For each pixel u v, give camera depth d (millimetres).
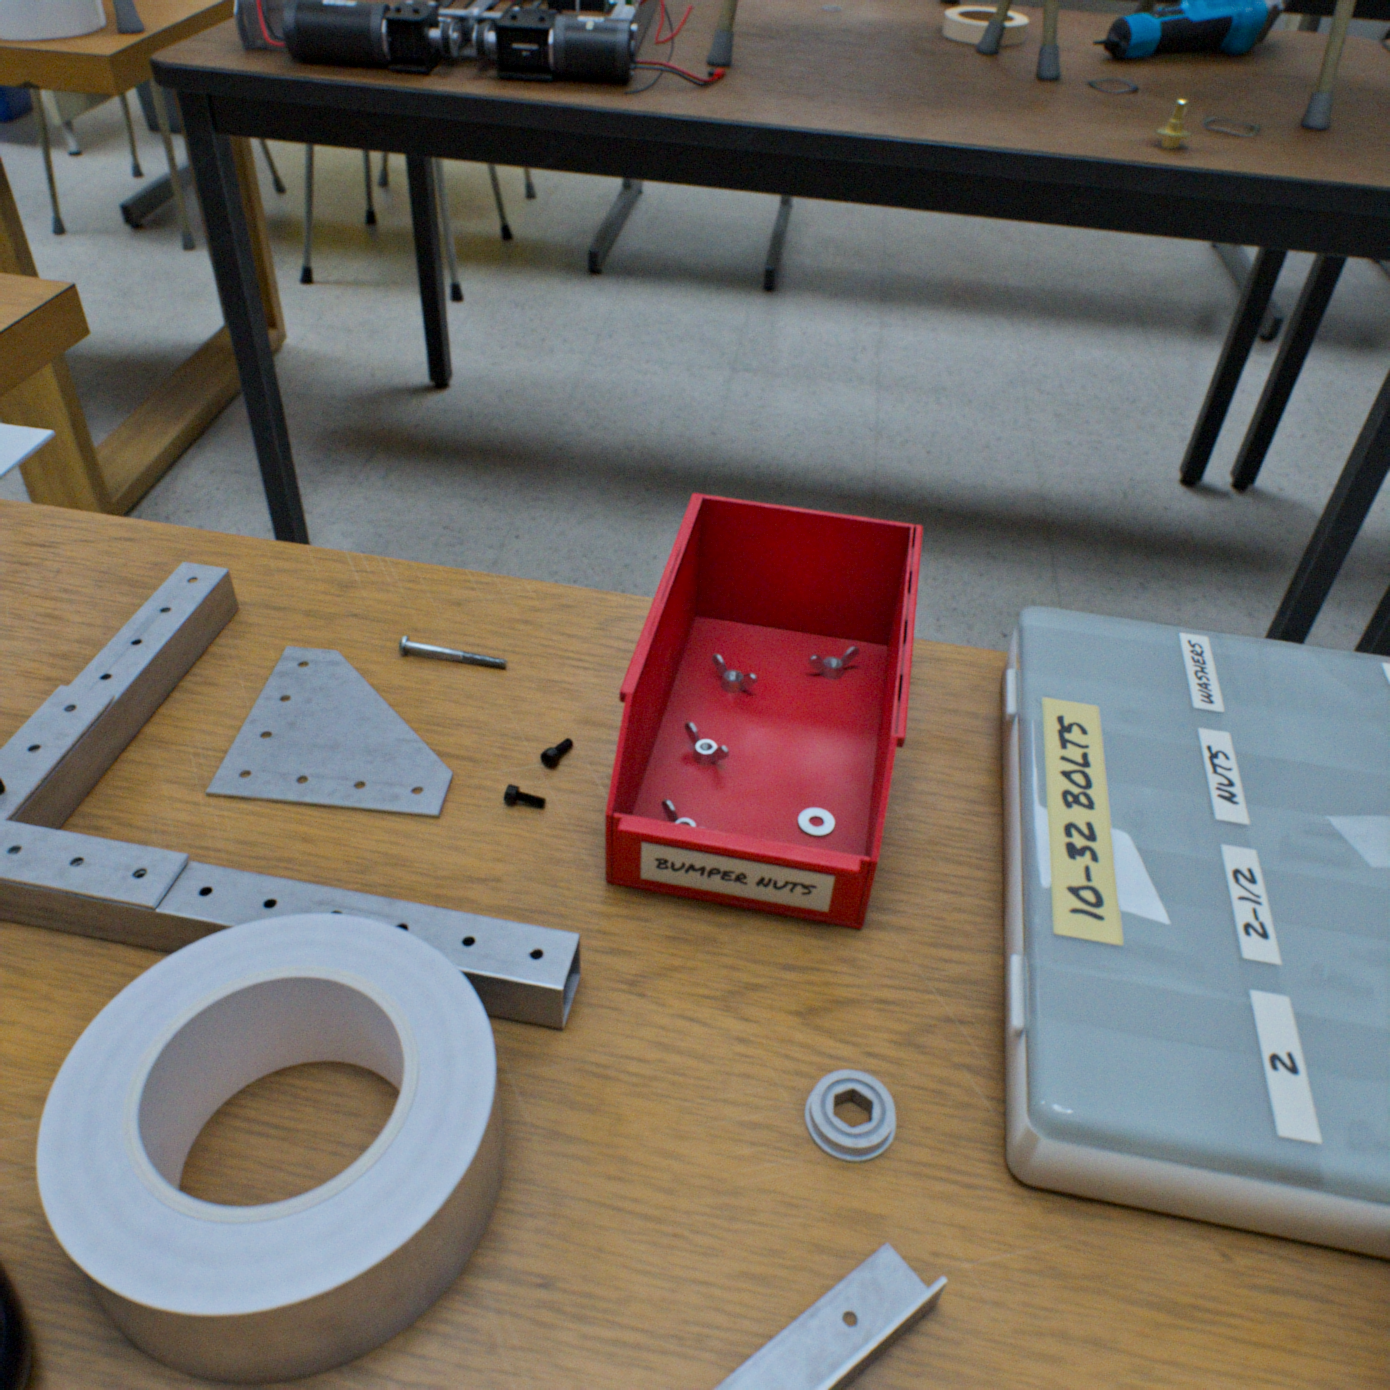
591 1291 361
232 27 1497
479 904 471
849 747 546
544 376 2427
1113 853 446
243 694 559
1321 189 1227
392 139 1400
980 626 1851
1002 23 1554
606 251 2893
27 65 1391
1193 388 2523
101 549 642
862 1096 408
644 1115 406
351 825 500
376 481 2092
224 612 593
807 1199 386
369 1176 334
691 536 551
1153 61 1586
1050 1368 351
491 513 2031
